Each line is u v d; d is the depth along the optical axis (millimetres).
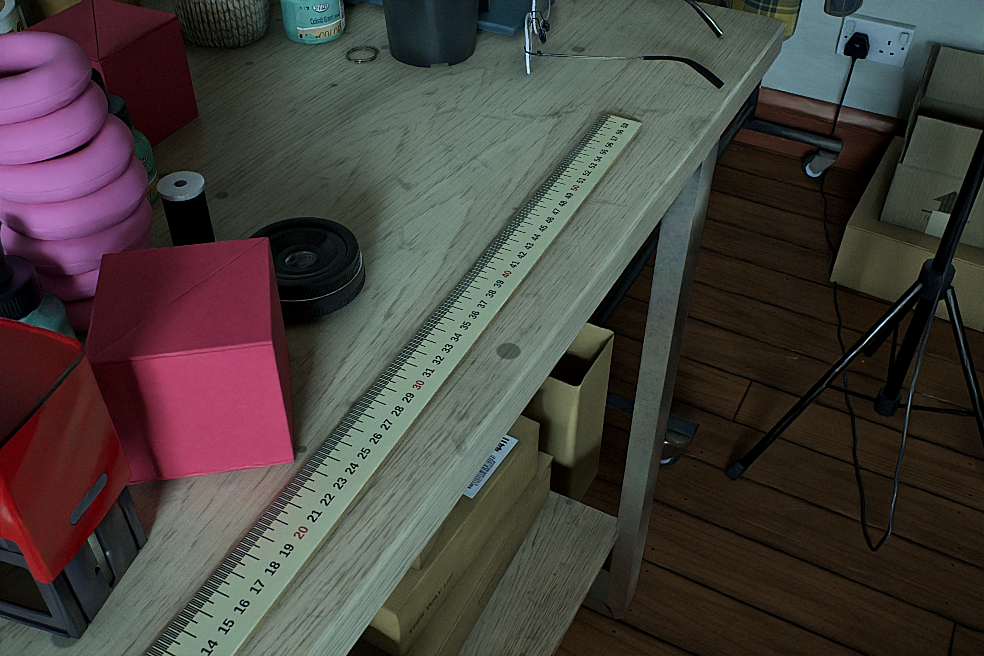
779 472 1561
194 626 372
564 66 753
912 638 1334
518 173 633
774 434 1495
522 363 494
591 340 1394
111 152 463
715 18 826
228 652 364
